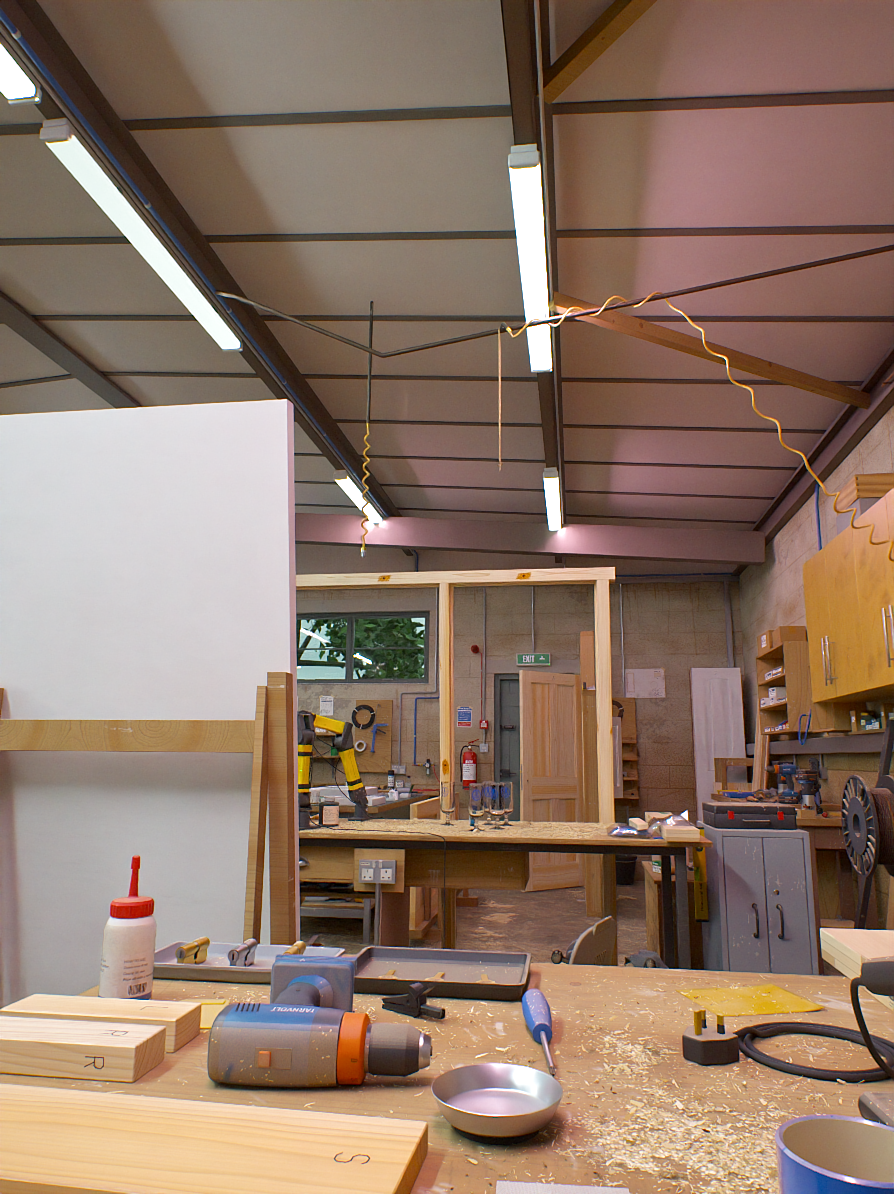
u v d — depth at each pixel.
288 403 1.862
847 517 4.281
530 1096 0.711
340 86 2.902
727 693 7.931
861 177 3.124
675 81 2.760
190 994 1.041
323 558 9.210
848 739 4.890
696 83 2.760
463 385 5.203
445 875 3.377
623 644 8.524
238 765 1.854
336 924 5.859
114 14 2.685
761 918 3.232
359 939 5.384
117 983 0.976
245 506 1.862
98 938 1.896
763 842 3.284
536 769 7.621
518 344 4.622
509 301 4.190
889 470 4.444
